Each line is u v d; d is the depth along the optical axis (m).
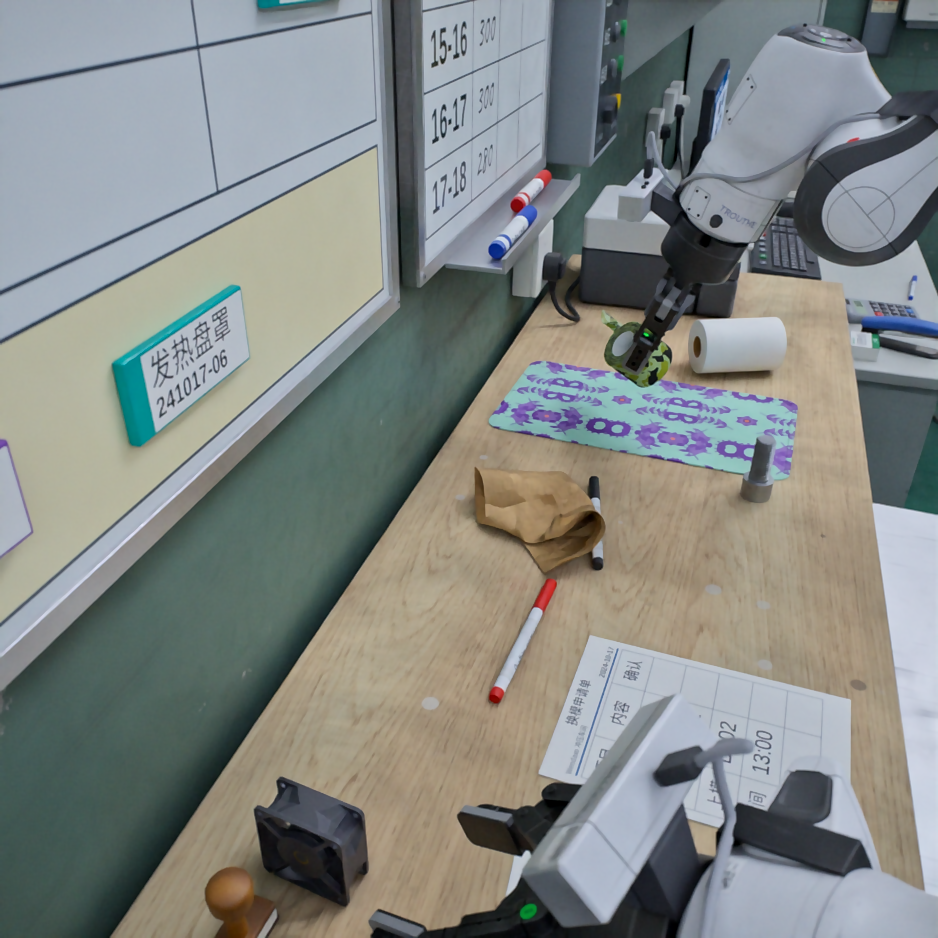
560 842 0.299
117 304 0.417
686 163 3.261
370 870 0.543
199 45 0.444
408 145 0.744
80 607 0.422
